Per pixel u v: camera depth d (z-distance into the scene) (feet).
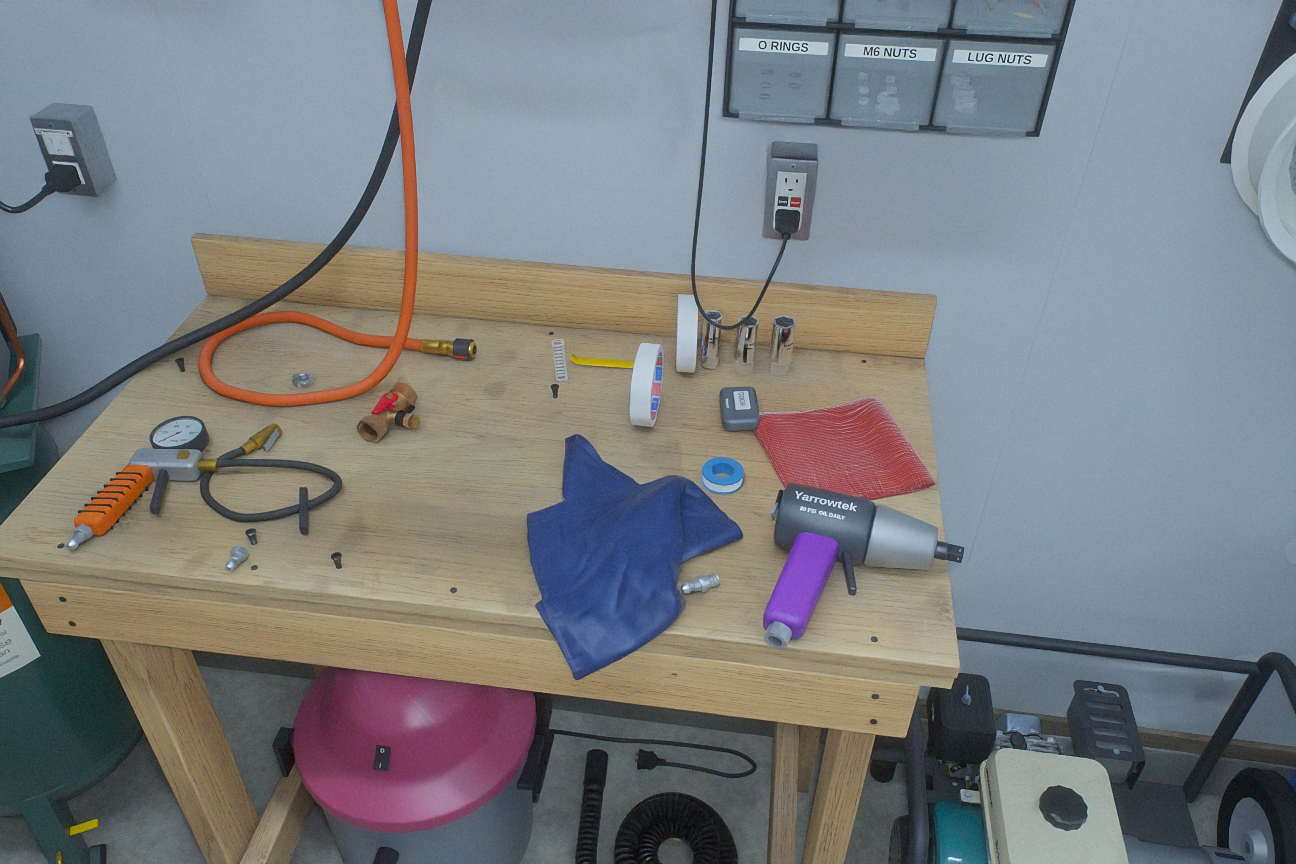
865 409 4.160
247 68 4.275
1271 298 4.279
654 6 3.893
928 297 4.378
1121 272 4.293
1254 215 4.075
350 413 4.199
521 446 4.053
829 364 4.506
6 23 4.305
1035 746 5.368
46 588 3.664
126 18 4.213
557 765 6.335
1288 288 4.243
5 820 6.032
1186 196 4.064
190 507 3.766
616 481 3.877
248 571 3.528
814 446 4.047
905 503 3.829
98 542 3.626
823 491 3.550
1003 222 4.232
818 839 4.215
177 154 4.566
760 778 6.284
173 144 4.538
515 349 4.564
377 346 4.546
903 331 4.469
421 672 3.672
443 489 3.856
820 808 4.217
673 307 4.554
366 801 4.704
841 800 4.017
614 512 3.681
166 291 5.049
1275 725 5.863
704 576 3.466
